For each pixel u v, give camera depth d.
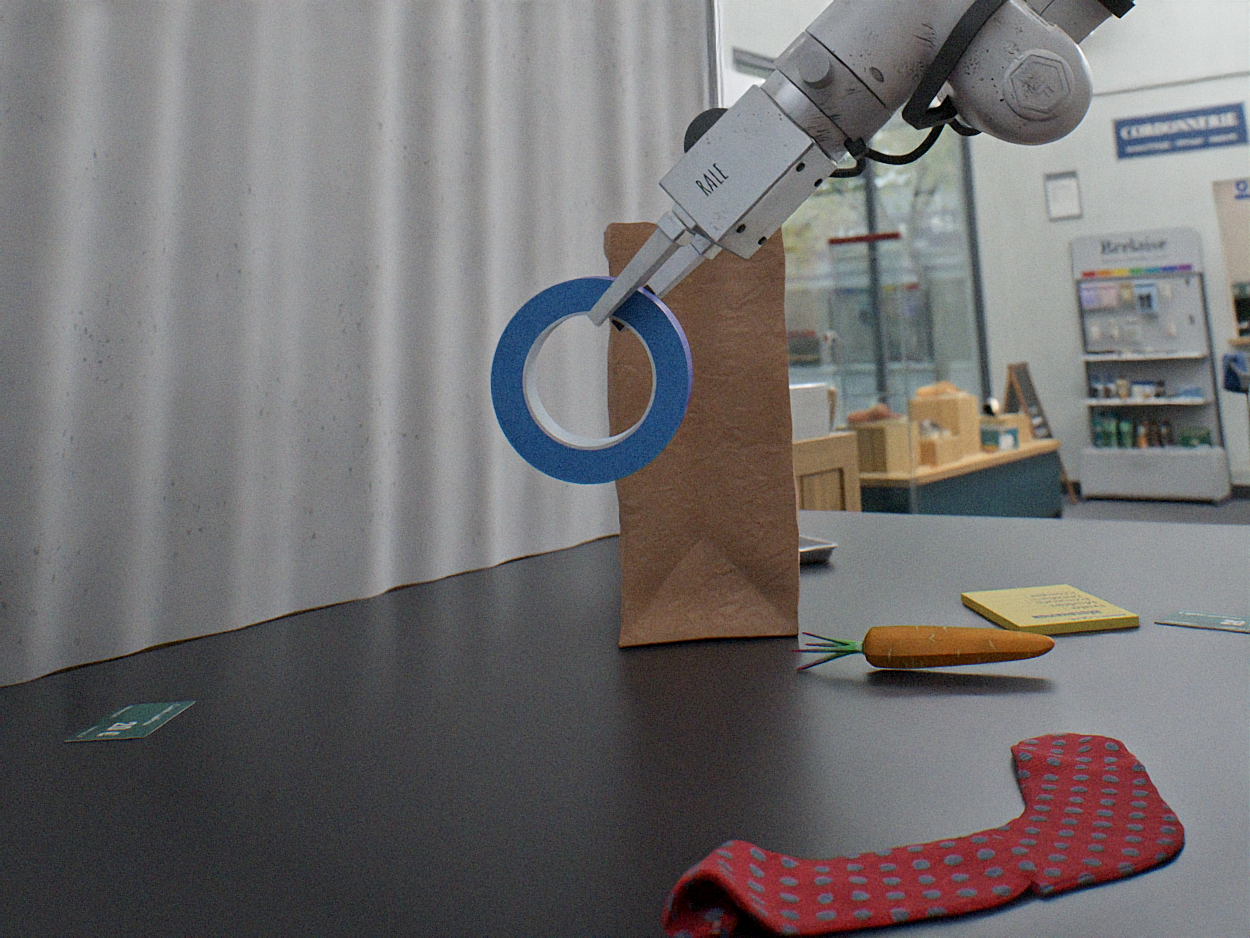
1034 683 0.881
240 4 1.311
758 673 0.942
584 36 1.809
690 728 0.814
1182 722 0.779
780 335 1.108
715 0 2.064
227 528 1.201
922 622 1.085
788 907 0.539
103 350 1.135
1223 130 8.259
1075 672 0.904
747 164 0.722
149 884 0.607
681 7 2.022
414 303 1.456
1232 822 0.620
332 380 1.337
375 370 1.377
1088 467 8.055
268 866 0.622
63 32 1.141
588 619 1.160
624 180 1.816
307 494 1.293
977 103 0.722
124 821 0.693
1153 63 8.600
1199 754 0.720
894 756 0.741
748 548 1.075
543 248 1.653
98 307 1.139
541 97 1.699
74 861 0.640
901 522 1.675
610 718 0.845
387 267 1.423
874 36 0.721
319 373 1.327
